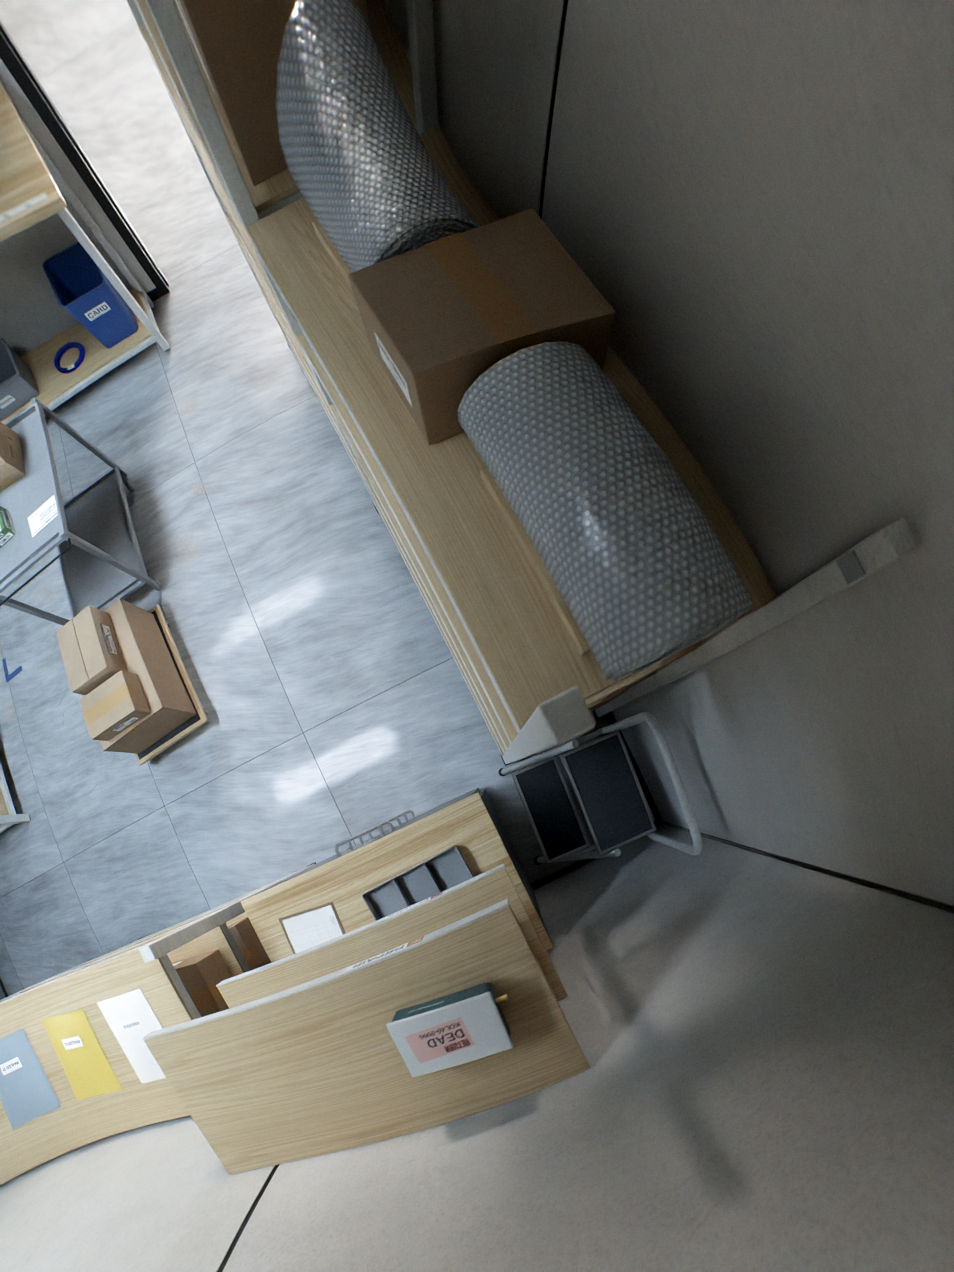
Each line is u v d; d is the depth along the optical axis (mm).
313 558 2596
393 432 870
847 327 440
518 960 845
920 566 489
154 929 2557
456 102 858
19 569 1823
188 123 1400
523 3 648
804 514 652
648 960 1143
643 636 631
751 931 988
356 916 1557
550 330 659
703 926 1151
